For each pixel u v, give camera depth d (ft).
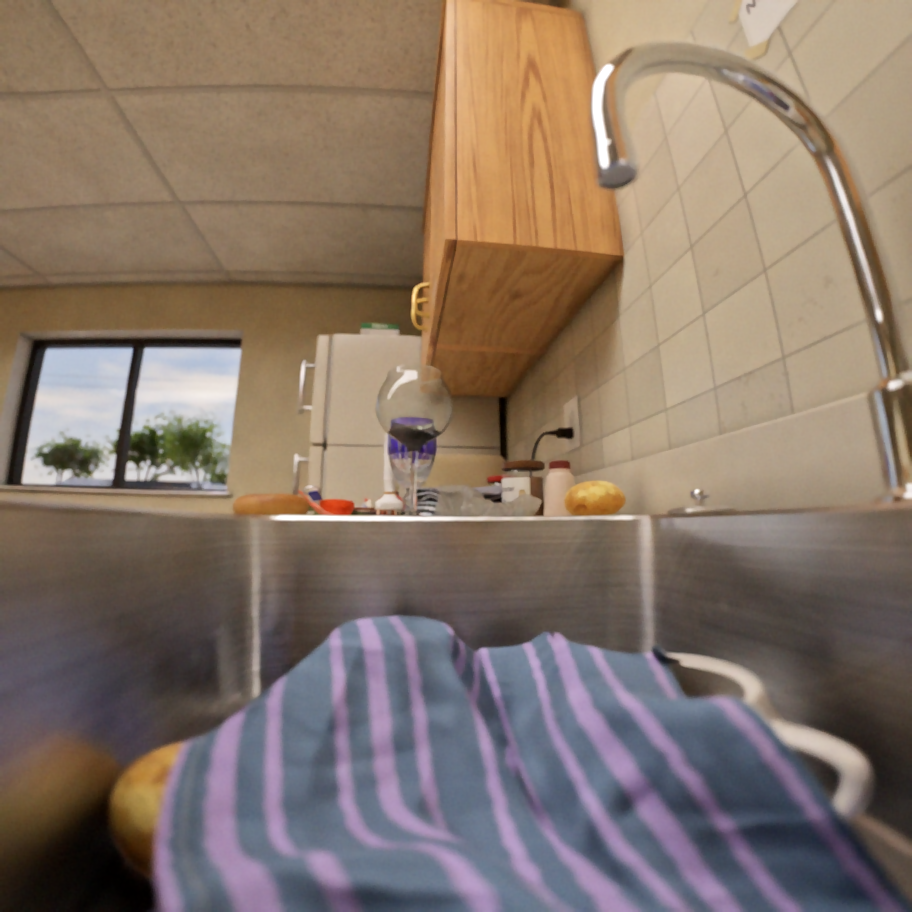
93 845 0.496
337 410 5.152
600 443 2.735
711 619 1.097
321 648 0.866
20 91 3.866
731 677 0.740
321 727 0.678
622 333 2.456
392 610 1.332
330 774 0.615
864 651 0.670
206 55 3.787
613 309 2.563
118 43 3.531
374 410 5.205
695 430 1.804
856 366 1.073
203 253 7.309
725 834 0.498
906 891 0.466
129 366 8.208
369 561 1.362
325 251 7.454
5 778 0.392
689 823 0.514
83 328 7.817
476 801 0.646
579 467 3.062
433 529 1.412
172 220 6.360
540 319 3.248
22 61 3.571
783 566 0.887
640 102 2.184
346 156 5.340
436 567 1.382
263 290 8.401
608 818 0.542
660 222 2.034
